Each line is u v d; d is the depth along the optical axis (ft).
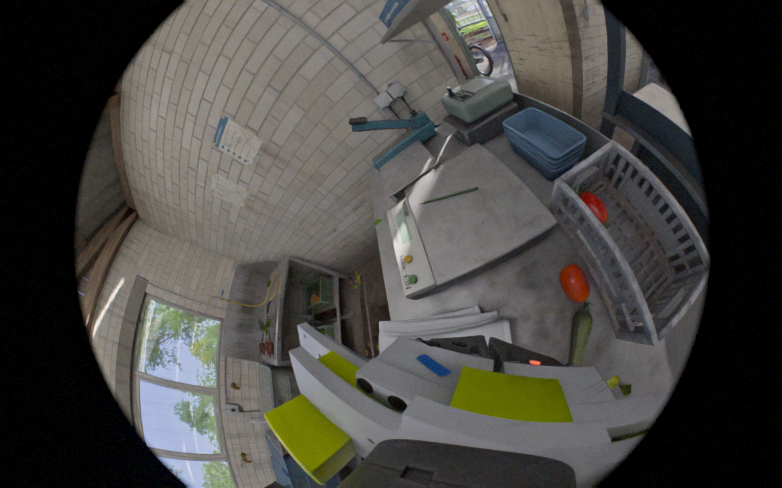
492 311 0.879
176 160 1.351
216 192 2.374
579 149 0.559
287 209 3.442
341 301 6.384
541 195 0.921
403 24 0.637
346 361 0.185
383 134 2.535
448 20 2.936
